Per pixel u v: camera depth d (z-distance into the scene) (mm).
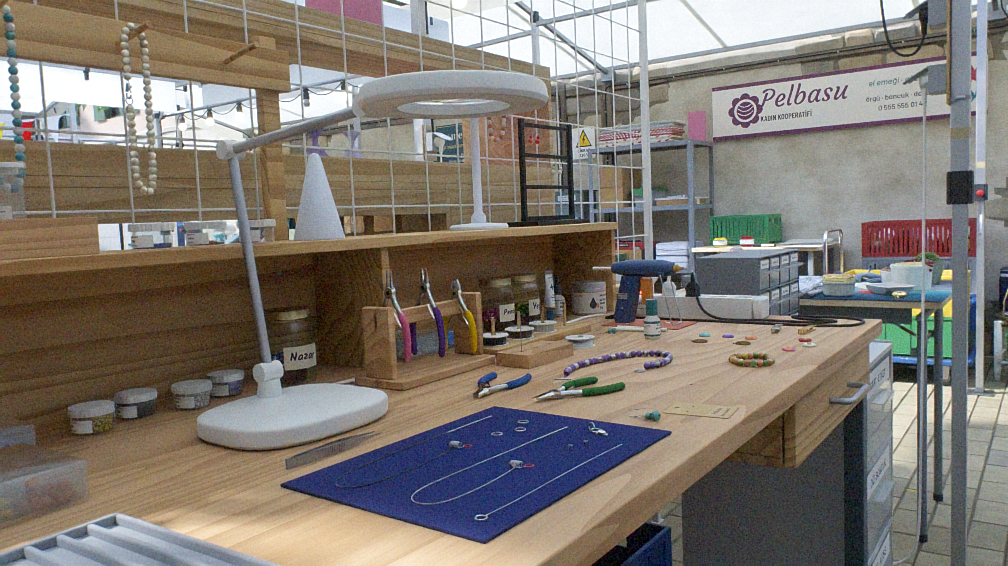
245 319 1116
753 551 1649
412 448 734
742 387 937
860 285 2414
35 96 4863
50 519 598
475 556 499
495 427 795
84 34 902
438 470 665
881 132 4929
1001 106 4545
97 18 914
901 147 4872
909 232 4467
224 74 1054
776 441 1019
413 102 646
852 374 1282
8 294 863
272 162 1139
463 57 1705
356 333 1172
